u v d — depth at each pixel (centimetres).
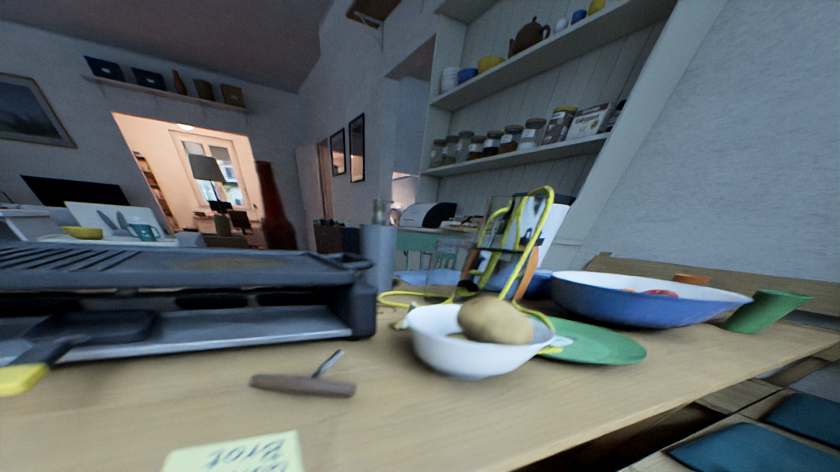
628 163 104.2
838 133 69.4
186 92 371.9
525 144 122.6
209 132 589.3
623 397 26.0
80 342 22.0
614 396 26.0
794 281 79.2
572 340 38.0
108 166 401.9
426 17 162.3
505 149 131.8
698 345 41.6
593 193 108.5
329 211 478.3
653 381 29.5
